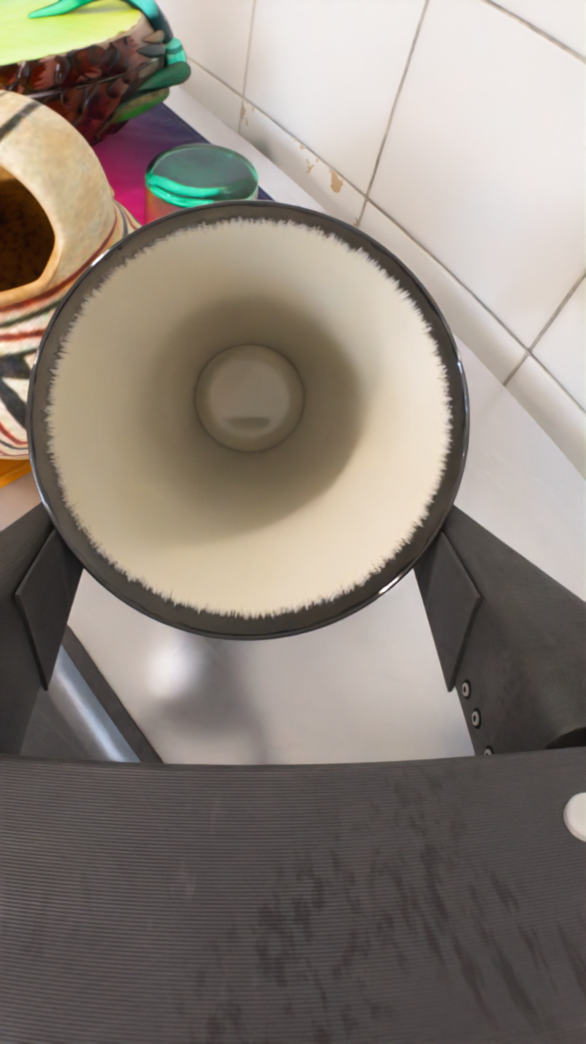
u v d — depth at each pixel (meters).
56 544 0.115
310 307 0.149
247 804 0.055
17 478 0.330
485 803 0.056
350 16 0.382
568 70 0.283
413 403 0.131
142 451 0.162
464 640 0.105
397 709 0.307
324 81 0.446
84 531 0.121
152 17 0.387
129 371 0.147
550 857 0.050
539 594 0.098
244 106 0.550
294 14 0.422
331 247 0.111
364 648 0.319
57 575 0.116
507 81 0.320
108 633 0.302
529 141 0.334
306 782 0.058
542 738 0.075
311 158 0.517
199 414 0.239
